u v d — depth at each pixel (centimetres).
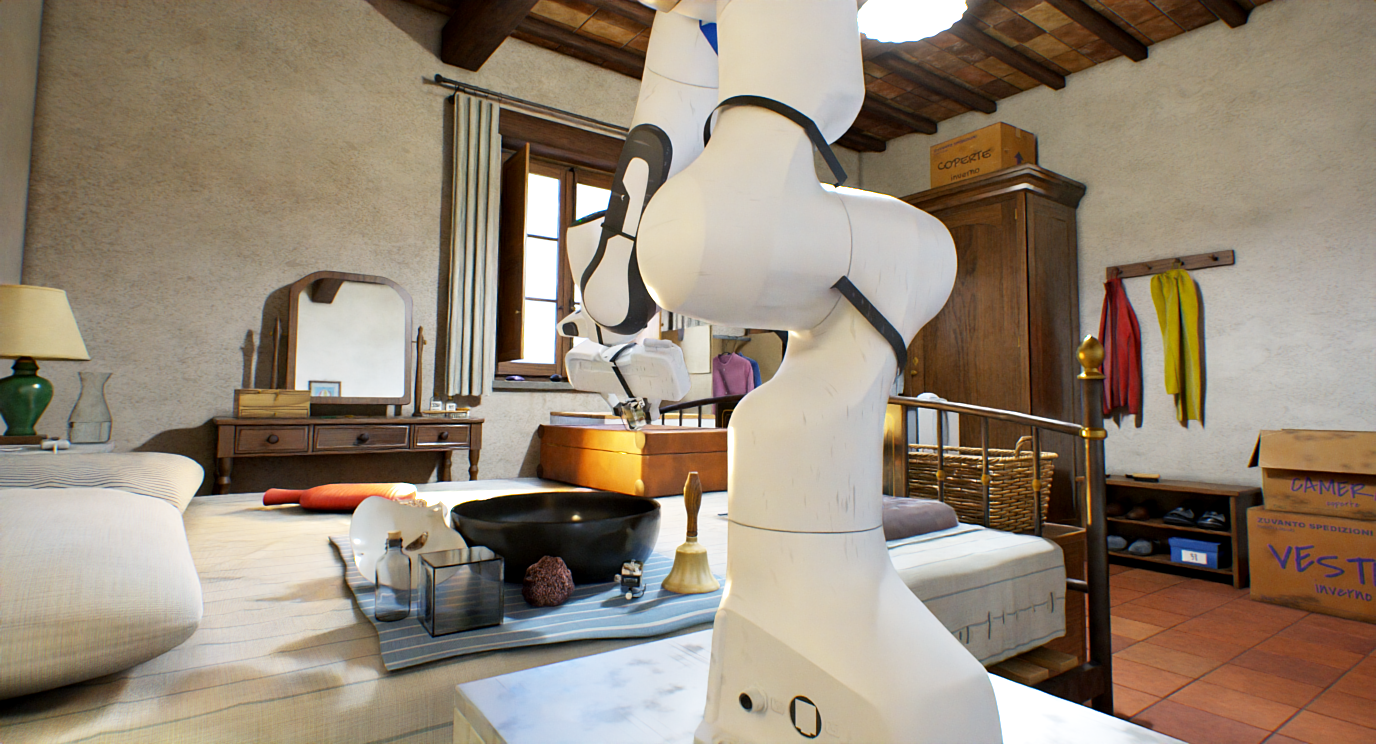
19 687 54.9
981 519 180.9
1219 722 185.6
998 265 396.3
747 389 413.9
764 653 43.7
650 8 360.0
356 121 339.8
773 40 49.0
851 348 48.1
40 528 67.4
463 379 352.5
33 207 269.6
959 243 417.2
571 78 410.4
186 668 67.6
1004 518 182.2
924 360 432.9
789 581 44.3
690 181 44.5
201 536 132.2
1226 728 182.2
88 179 279.7
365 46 344.1
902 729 37.3
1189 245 371.4
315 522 147.8
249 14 315.6
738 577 47.4
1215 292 360.9
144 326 287.6
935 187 426.2
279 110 320.6
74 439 203.5
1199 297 366.6
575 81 411.9
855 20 51.7
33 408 194.6
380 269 342.7
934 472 191.2
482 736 48.6
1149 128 389.9
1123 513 376.0
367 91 343.5
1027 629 127.9
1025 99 449.6
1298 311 333.5
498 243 402.6
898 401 176.6
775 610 44.2
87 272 278.0
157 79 294.6
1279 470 299.1
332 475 325.5
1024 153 422.3
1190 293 361.4
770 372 424.5
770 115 47.1
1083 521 378.7
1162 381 378.5
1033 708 51.3
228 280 305.6
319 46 331.9
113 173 284.4
